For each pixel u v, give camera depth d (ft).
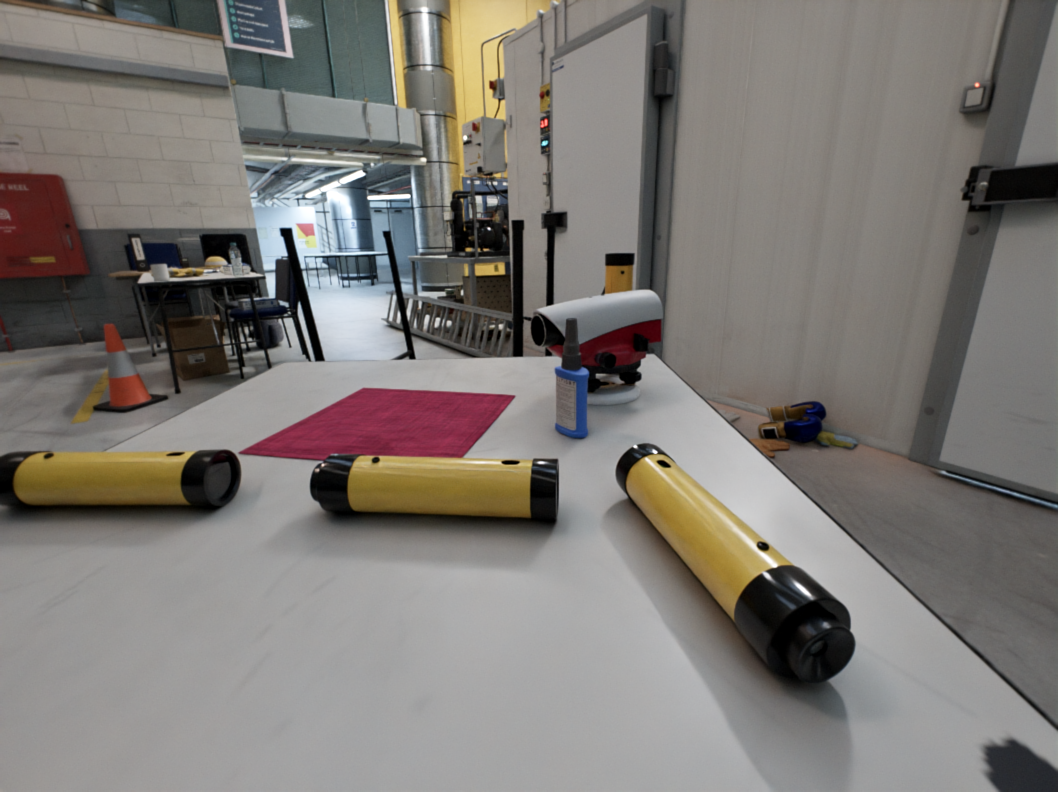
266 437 1.542
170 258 16.744
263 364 12.842
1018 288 5.118
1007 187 4.917
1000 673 0.664
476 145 13.162
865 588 0.824
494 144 13.090
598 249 10.188
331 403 1.858
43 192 14.474
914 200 6.061
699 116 8.227
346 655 0.716
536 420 1.630
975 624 3.816
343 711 0.630
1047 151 4.767
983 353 5.449
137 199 16.294
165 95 16.082
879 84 6.127
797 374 7.691
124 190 16.057
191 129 16.661
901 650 0.700
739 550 0.735
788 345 7.721
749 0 7.212
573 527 1.019
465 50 27.969
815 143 6.852
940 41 5.587
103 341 16.668
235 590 0.857
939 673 0.663
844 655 0.627
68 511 1.132
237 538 1.010
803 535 0.973
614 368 1.720
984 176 5.032
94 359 13.934
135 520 1.087
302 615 0.795
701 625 0.754
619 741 0.584
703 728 0.597
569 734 0.593
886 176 6.249
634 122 8.800
